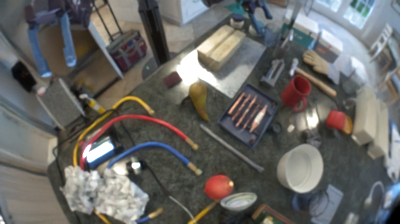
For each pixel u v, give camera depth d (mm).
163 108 507
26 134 822
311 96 445
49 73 236
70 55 255
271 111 442
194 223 263
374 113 245
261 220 220
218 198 267
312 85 473
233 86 526
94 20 3050
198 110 455
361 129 247
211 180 303
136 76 1788
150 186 344
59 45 969
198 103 448
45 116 1245
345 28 2038
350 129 304
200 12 2378
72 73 1193
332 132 313
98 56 1345
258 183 310
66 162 385
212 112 477
